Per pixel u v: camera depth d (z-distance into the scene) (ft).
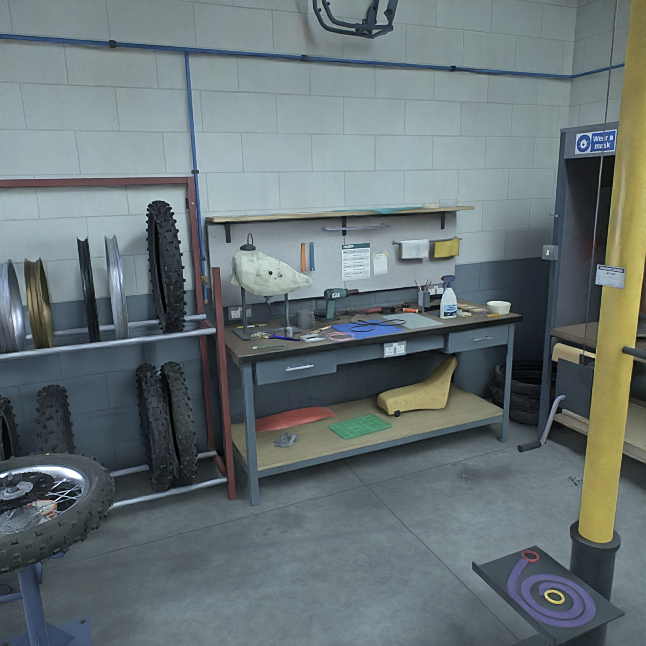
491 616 7.284
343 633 7.068
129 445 11.038
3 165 9.183
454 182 12.795
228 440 9.857
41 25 8.985
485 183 13.150
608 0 12.363
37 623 6.540
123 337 9.036
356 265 12.093
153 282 10.307
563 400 5.726
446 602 7.547
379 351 10.433
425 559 8.421
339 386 12.716
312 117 11.119
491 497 10.034
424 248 12.392
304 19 10.646
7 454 9.989
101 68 9.455
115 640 7.047
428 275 12.915
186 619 7.362
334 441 10.791
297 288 10.459
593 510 5.397
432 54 11.885
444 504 9.852
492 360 14.423
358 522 9.388
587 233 11.281
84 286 8.237
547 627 4.982
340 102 11.287
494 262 13.763
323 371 9.868
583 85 13.216
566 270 11.265
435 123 12.269
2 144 9.116
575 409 5.594
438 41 11.877
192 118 10.073
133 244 10.265
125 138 9.833
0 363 9.793
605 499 5.324
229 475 10.012
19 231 9.479
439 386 12.143
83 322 10.203
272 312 11.664
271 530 9.229
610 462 5.229
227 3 10.036
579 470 10.890
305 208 11.469
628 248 4.752
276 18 10.435
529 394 12.690
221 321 9.340
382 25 10.310
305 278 10.482
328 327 10.777
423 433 11.196
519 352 14.747
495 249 13.689
